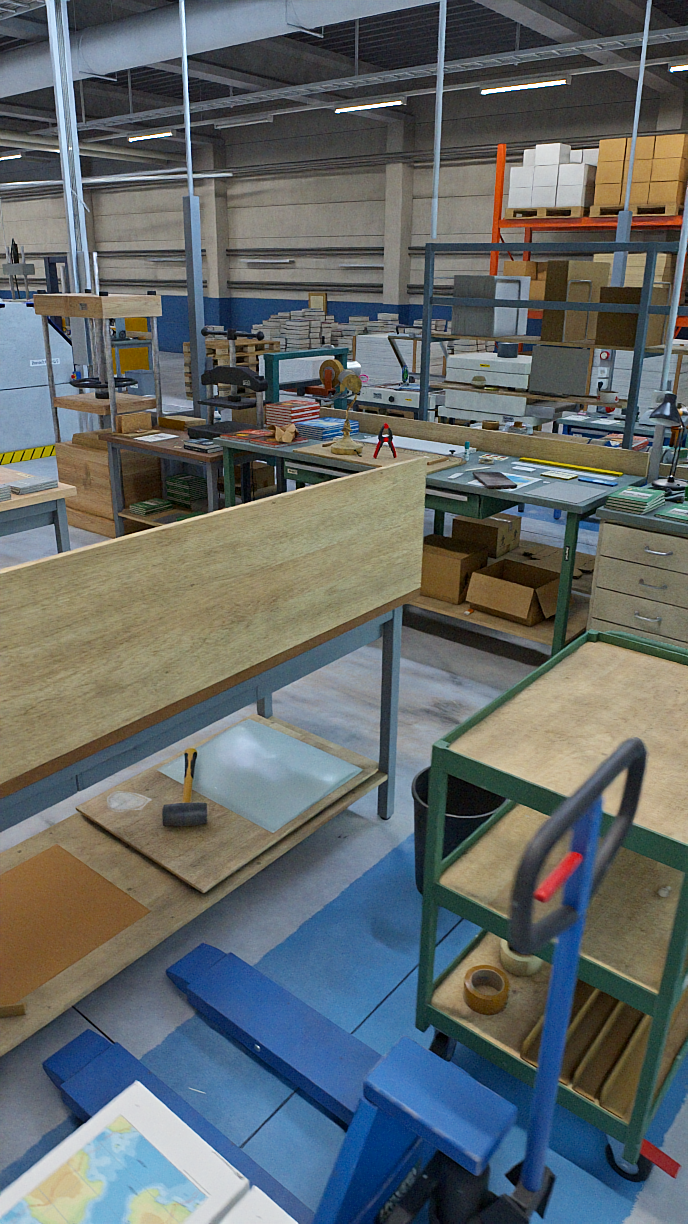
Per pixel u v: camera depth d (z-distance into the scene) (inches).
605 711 74.15
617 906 70.12
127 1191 44.23
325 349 232.01
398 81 544.71
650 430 234.73
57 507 148.37
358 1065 76.69
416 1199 60.01
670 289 163.38
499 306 173.78
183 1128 47.69
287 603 85.45
